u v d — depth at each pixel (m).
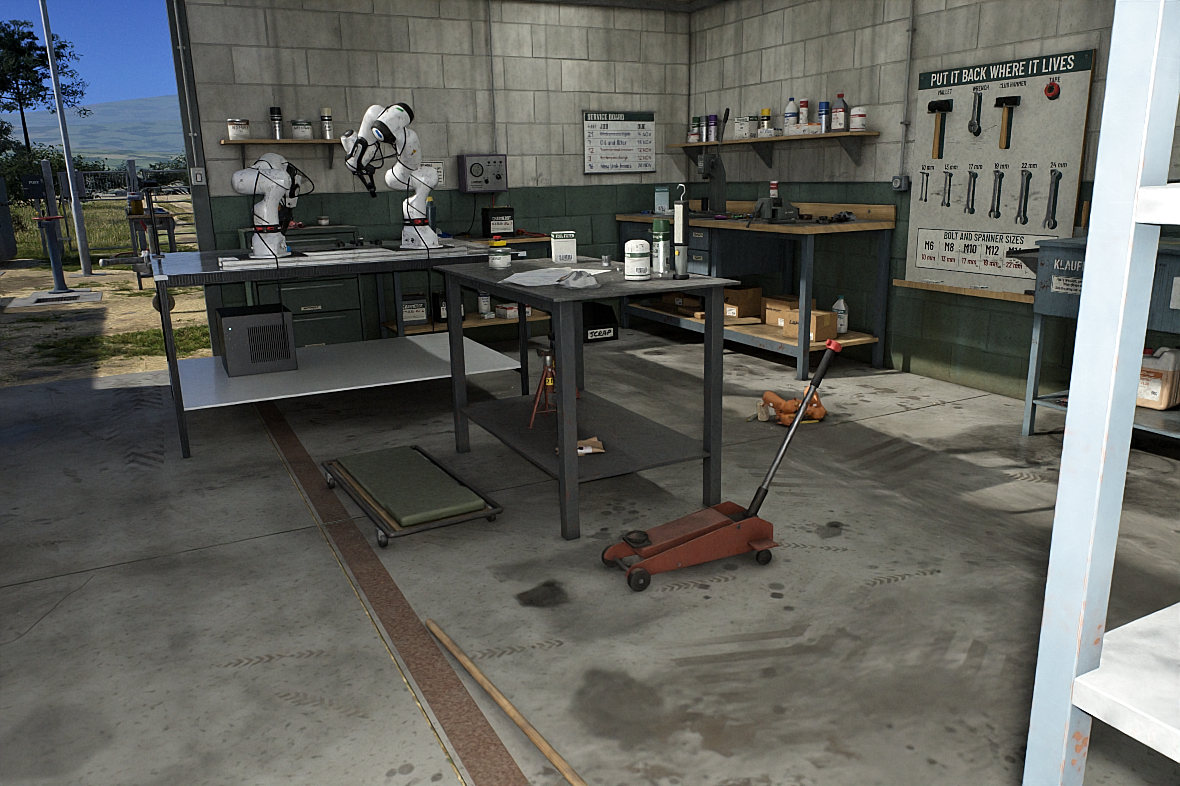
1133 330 0.560
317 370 4.630
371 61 5.718
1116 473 0.586
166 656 2.291
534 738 1.872
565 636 2.345
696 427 4.228
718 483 3.211
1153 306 3.380
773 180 6.112
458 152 6.113
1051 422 4.172
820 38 5.528
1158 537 2.878
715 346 3.072
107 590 2.671
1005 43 4.396
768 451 3.844
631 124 6.673
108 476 3.712
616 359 5.808
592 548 2.892
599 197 6.695
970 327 4.812
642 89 6.670
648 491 3.396
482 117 6.140
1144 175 0.531
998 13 4.408
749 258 5.901
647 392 4.921
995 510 3.126
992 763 1.811
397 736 1.942
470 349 5.098
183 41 5.202
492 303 6.471
